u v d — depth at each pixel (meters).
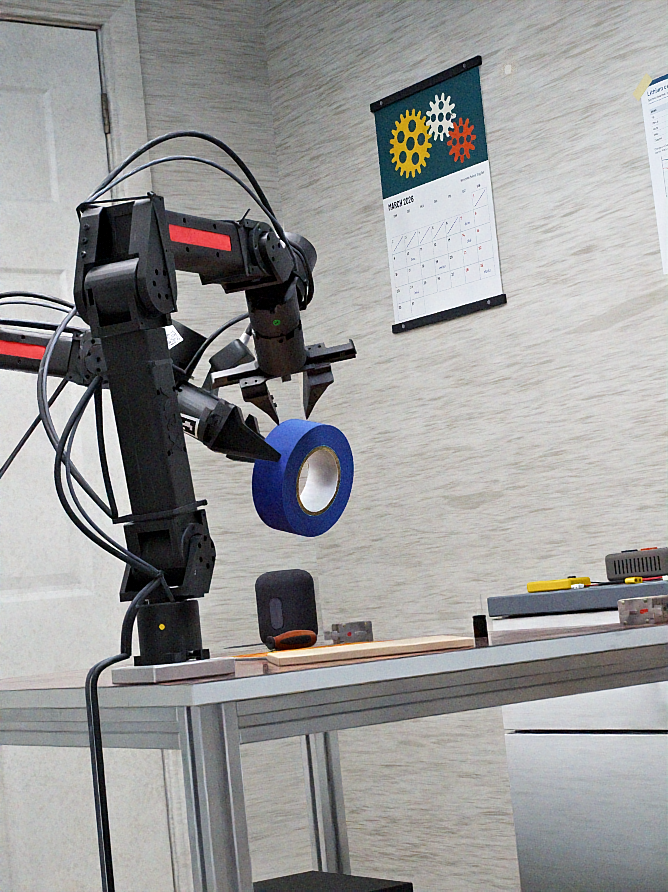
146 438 1.780
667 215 2.794
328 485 2.281
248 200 3.595
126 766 3.290
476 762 3.207
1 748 3.162
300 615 2.530
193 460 3.448
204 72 3.573
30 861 3.163
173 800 3.325
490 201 3.120
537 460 3.052
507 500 3.117
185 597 1.774
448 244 3.215
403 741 3.375
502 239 3.105
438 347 3.254
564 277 2.984
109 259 1.820
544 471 3.039
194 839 1.668
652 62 2.810
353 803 3.509
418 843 3.349
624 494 2.889
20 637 3.203
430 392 3.277
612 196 2.889
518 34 3.055
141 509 1.793
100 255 1.834
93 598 3.294
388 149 3.346
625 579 2.412
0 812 3.141
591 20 2.914
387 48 3.345
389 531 3.388
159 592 1.773
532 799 2.526
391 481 3.378
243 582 3.479
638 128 2.838
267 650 2.535
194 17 3.575
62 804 3.211
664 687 2.315
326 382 2.119
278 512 2.208
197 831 1.666
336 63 3.474
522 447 3.081
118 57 3.443
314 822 2.660
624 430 2.885
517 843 2.554
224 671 1.766
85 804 3.236
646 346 2.840
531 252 3.047
